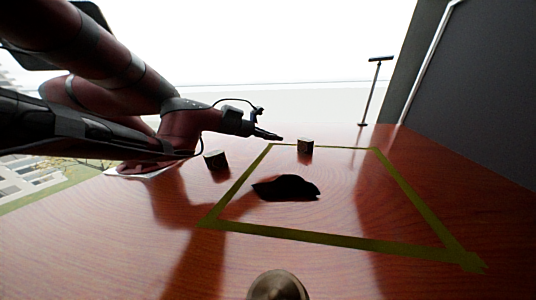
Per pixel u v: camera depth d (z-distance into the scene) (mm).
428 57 869
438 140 765
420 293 229
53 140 173
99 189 488
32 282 256
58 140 177
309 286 241
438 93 793
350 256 280
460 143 649
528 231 316
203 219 367
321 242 306
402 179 493
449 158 615
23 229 355
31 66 404
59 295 239
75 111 210
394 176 510
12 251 306
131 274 263
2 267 279
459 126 661
